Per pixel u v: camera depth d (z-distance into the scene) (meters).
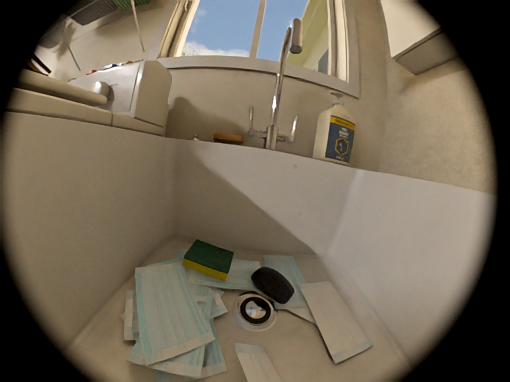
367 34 0.346
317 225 0.382
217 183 0.369
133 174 0.233
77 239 0.116
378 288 0.194
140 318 0.124
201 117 0.464
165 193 0.359
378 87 0.405
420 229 0.151
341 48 0.404
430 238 0.128
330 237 0.387
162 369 0.076
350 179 0.361
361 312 0.186
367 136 0.454
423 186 0.159
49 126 0.073
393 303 0.147
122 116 0.211
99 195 0.157
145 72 0.228
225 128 0.471
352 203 0.359
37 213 0.067
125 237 0.212
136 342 0.097
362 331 0.143
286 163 0.359
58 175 0.092
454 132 0.166
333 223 0.381
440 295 0.078
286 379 0.092
